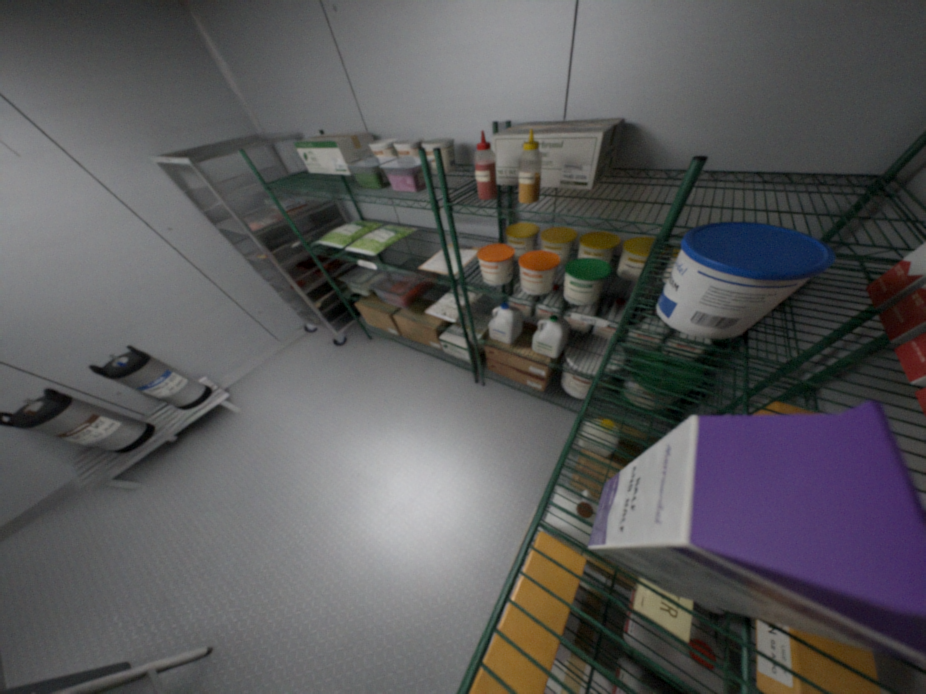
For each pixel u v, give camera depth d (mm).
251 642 1214
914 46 634
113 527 1616
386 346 2482
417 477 1642
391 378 2209
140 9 1373
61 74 1269
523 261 1102
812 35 685
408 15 1048
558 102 1022
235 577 1386
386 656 1144
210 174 1787
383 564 1363
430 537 1423
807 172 853
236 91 1748
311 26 1250
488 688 389
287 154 1982
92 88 1344
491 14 936
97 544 1560
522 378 1764
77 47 1277
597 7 815
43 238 1380
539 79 1000
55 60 1246
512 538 1384
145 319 1781
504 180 1043
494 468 1634
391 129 1435
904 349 358
